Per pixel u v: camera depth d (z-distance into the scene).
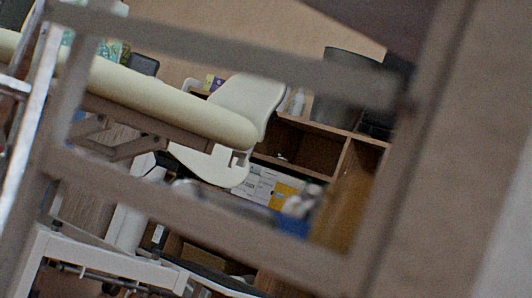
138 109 2.948
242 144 3.152
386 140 4.349
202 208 0.989
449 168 0.773
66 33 3.173
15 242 1.172
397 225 0.790
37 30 2.550
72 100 1.179
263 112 4.219
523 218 0.748
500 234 0.736
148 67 5.230
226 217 0.966
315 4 1.329
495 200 0.741
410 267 0.773
